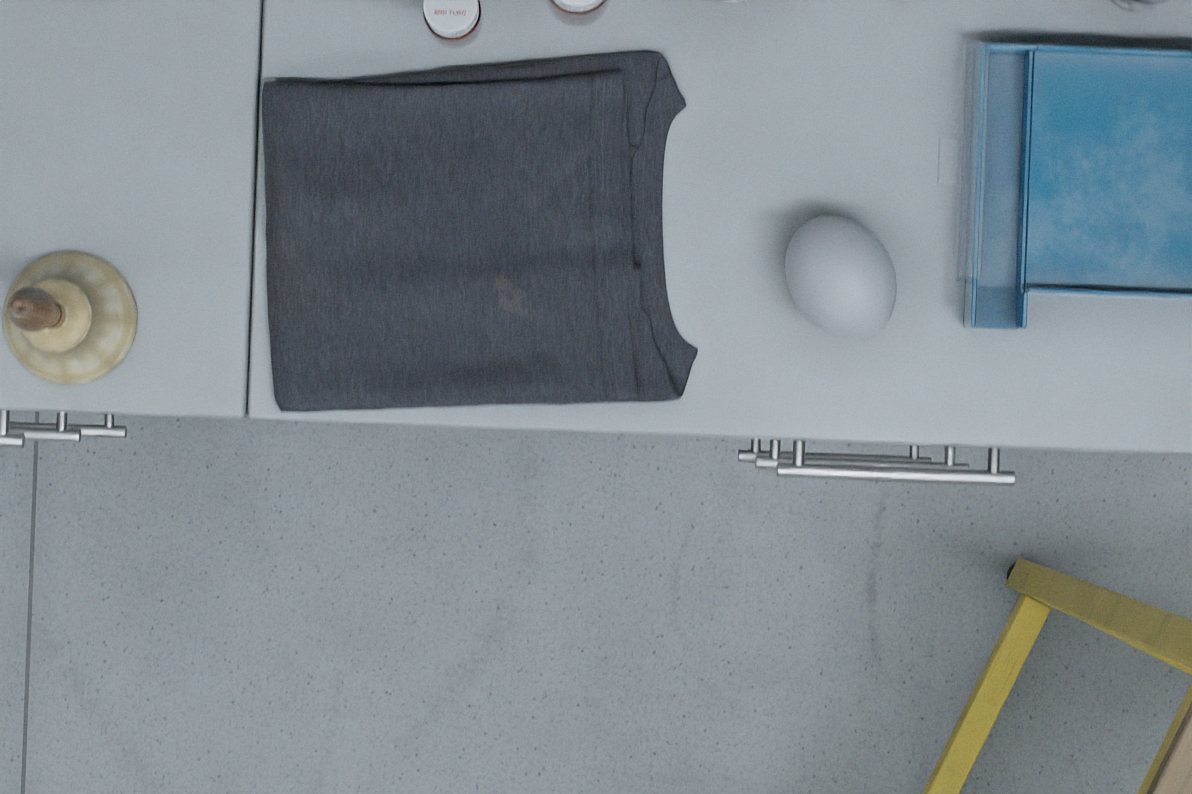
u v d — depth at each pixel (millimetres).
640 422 1714
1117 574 2613
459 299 1700
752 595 2613
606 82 1697
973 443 1714
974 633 2613
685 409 1714
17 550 2613
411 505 2613
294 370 1700
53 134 1714
